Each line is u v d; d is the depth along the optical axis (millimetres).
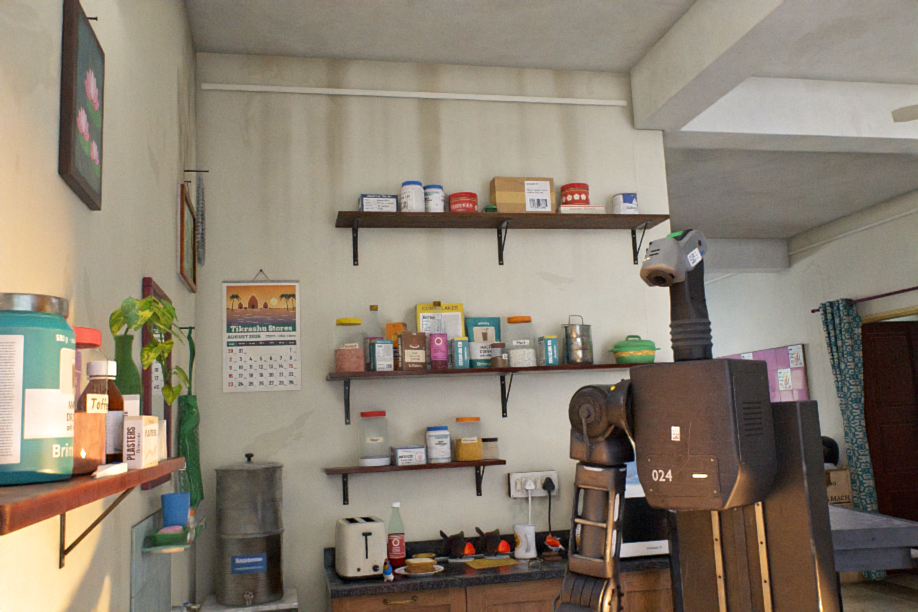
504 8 3099
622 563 2921
